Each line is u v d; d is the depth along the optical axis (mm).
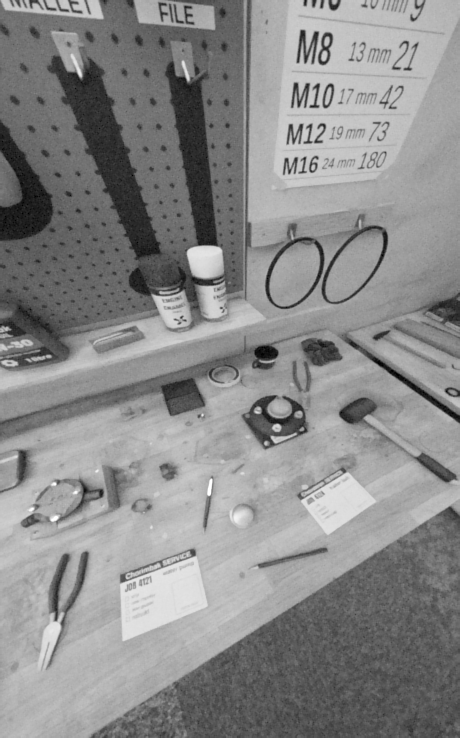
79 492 486
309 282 735
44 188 322
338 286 812
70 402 768
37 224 350
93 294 473
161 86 288
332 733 778
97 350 490
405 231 712
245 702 822
